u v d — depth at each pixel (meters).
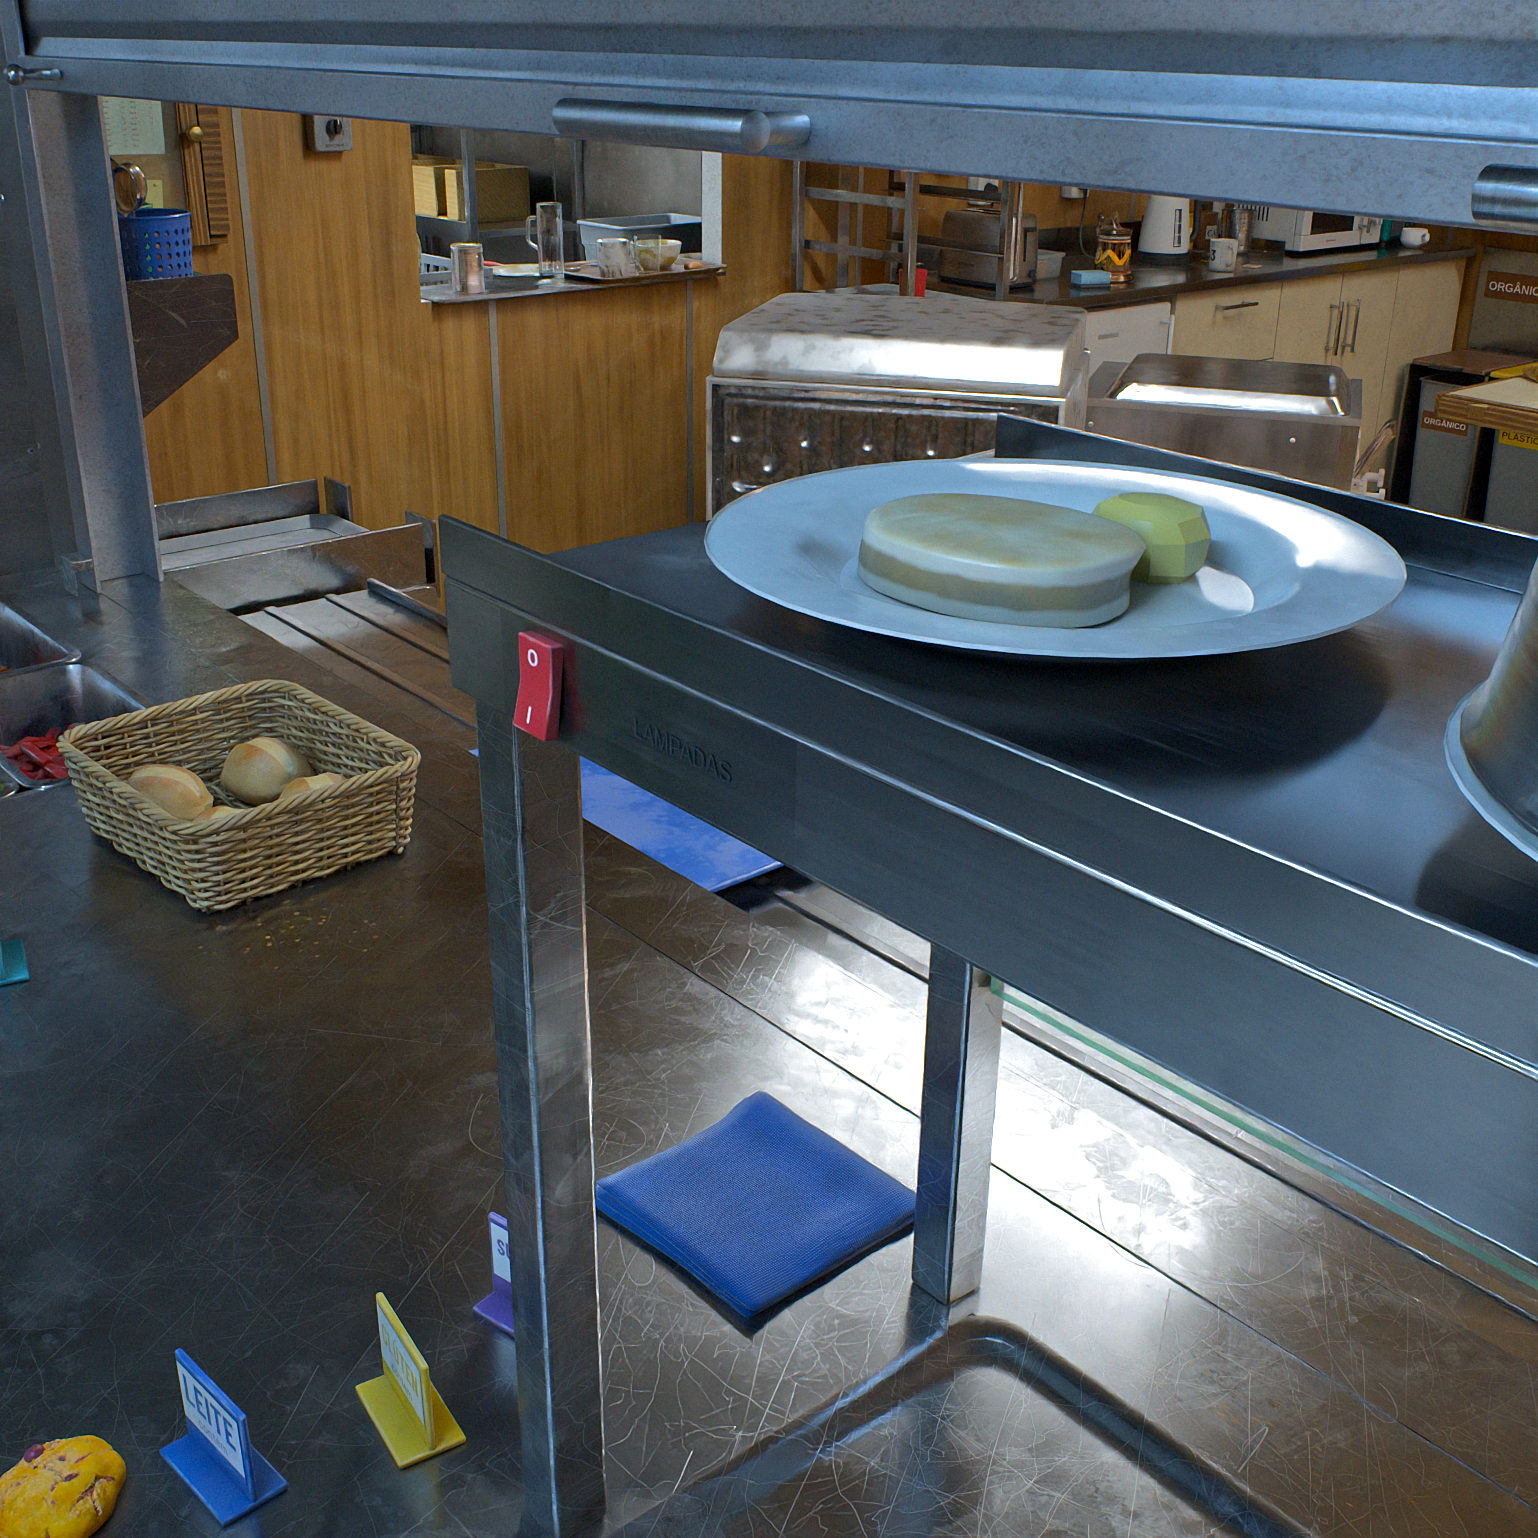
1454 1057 0.353
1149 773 0.472
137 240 2.097
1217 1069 0.404
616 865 1.459
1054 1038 1.368
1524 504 5.593
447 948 1.328
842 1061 1.188
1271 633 0.515
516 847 0.663
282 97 1.424
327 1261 0.991
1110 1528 0.820
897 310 3.840
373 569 2.454
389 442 4.071
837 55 0.962
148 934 1.342
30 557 2.210
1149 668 0.549
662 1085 1.161
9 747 1.834
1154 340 4.887
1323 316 5.403
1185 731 0.500
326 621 2.302
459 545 0.617
